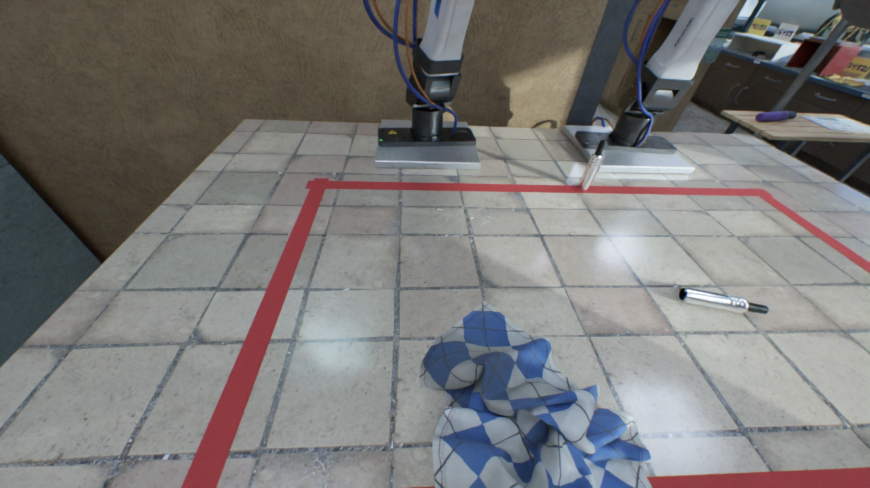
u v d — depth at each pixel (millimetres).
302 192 523
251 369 301
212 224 452
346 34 711
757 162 700
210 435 260
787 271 443
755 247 479
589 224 500
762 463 266
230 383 291
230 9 670
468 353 296
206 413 272
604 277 416
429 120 609
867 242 503
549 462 235
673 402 300
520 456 259
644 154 666
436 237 457
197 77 752
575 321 362
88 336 318
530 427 261
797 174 667
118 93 766
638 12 2676
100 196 951
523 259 433
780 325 373
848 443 281
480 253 437
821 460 270
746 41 3091
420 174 586
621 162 633
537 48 750
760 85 2763
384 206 506
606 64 781
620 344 343
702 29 497
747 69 2869
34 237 881
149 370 296
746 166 682
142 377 291
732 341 353
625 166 622
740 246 479
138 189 942
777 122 1794
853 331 372
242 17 680
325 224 466
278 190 524
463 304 371
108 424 262
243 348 317
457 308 367
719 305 376
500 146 691
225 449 253
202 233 438
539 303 378
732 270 439
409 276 399
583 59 771
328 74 763
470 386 300
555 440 238
